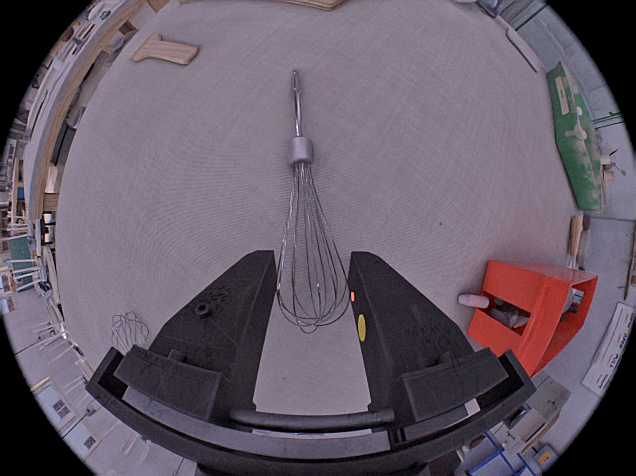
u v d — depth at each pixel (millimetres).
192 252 122
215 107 109
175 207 118
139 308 127
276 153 115
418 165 118
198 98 107
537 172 118
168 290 125
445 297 130
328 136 115
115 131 104
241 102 110
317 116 113
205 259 123
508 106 109
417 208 121
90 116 95
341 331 131
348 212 121
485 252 127
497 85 106
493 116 112
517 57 93
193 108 108
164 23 83
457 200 121
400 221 122
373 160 117
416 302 63
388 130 115
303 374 136
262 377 136
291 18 98
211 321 52
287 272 125
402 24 98
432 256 126
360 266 86
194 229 120
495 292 110
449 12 89
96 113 96
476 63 103
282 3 93
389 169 118
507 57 96
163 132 109
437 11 90
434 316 56
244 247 122
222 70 105
